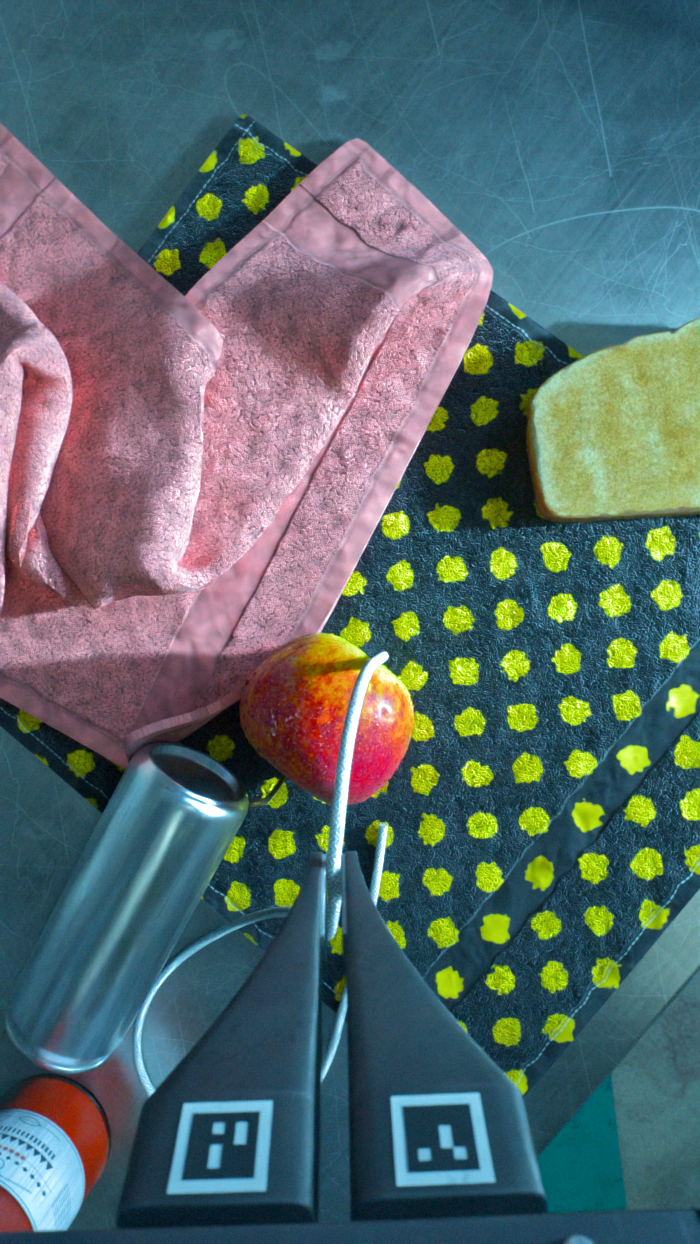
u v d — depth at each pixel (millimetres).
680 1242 127
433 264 351
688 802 362
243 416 374
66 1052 343
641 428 350
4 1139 346
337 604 381
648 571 365
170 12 398
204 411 376
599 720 367
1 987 405
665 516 361
